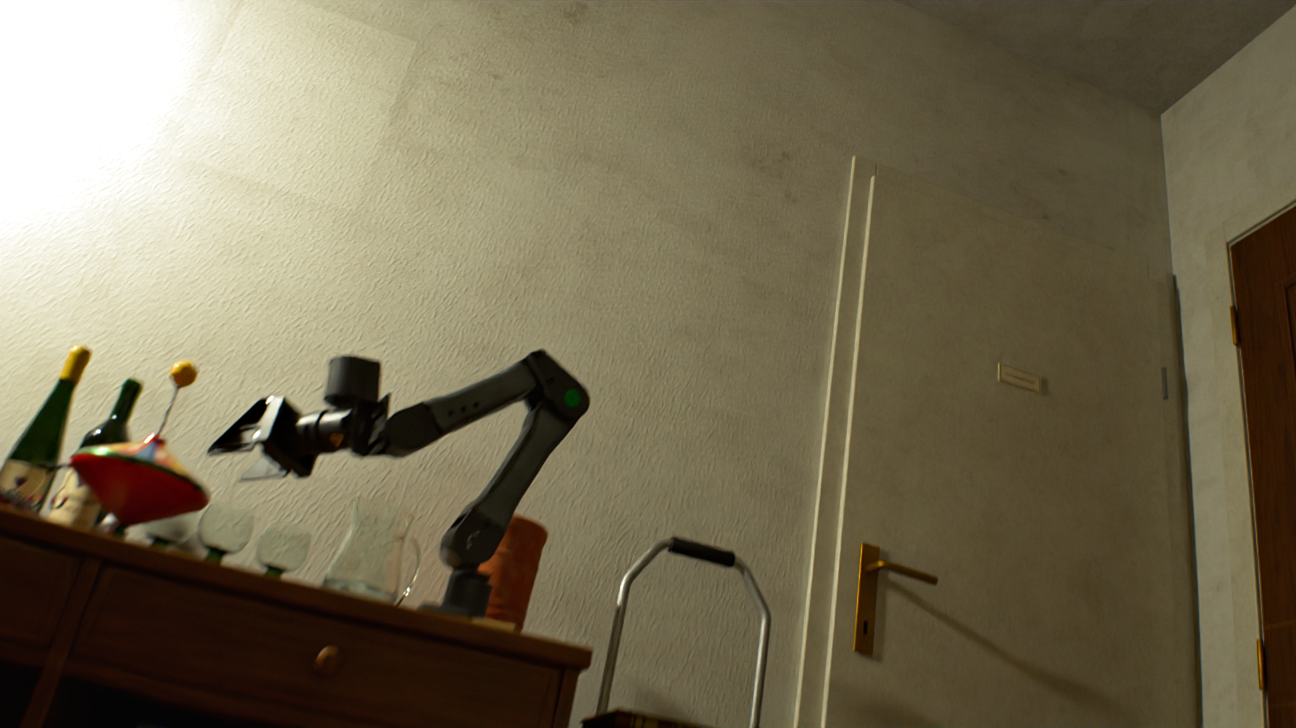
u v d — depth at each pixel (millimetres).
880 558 1966
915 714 1868
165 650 1137
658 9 2346
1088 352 2353
